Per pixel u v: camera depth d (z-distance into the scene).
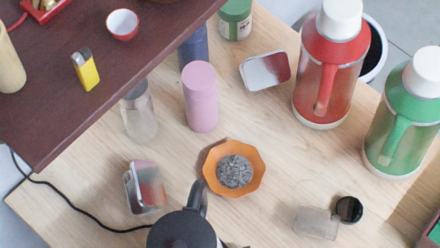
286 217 1.472
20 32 1.041
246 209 1.481
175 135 1.553
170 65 1.627
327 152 1.532
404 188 1.496
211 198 1.492
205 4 1.057
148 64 1.016
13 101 0.993
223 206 1.484
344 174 1.510
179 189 1.501
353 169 1.515
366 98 1.585
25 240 1.736
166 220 1.242
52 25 1.045
